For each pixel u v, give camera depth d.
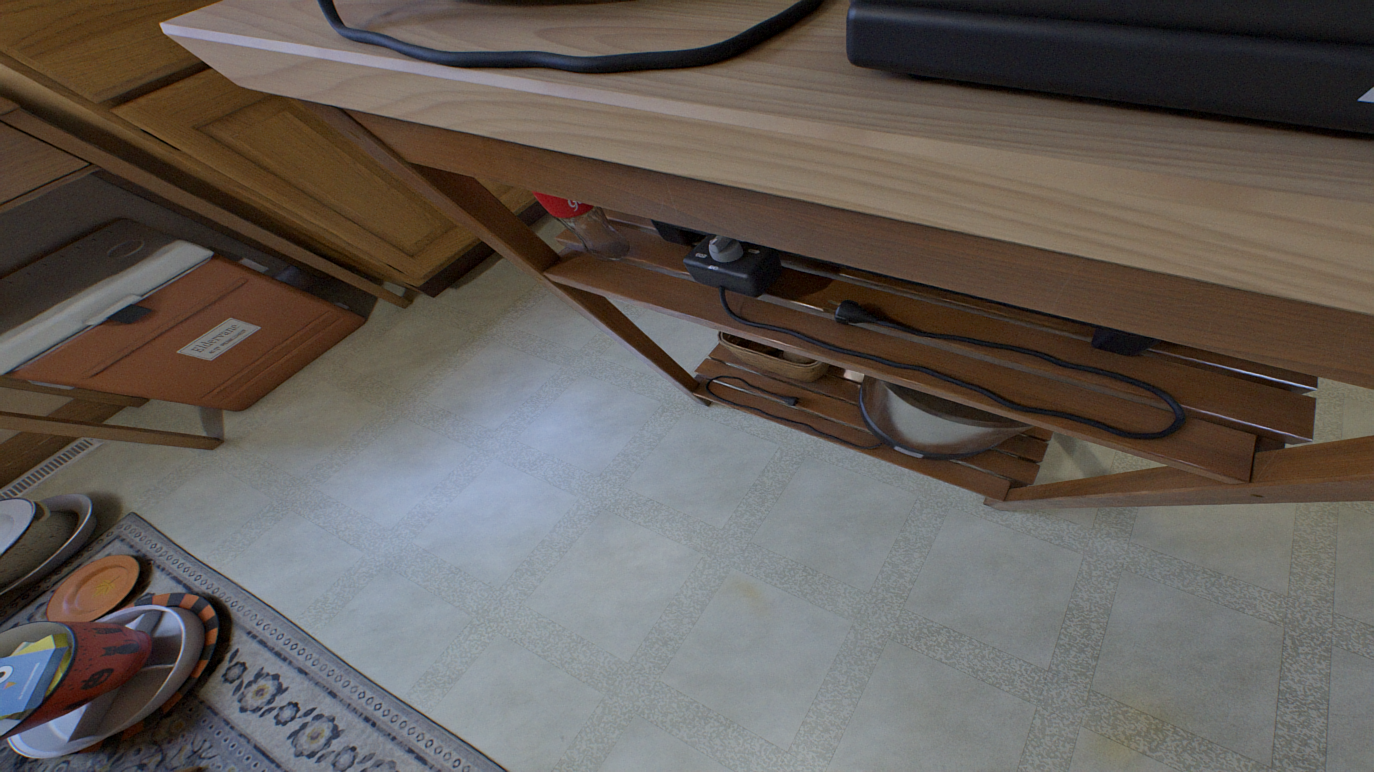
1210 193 0.113
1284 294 0.133
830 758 0.701
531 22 0.201
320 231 0.982
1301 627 0.746
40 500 1.052
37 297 0.865
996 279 0.199
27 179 0.720
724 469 0.969
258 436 1.104
